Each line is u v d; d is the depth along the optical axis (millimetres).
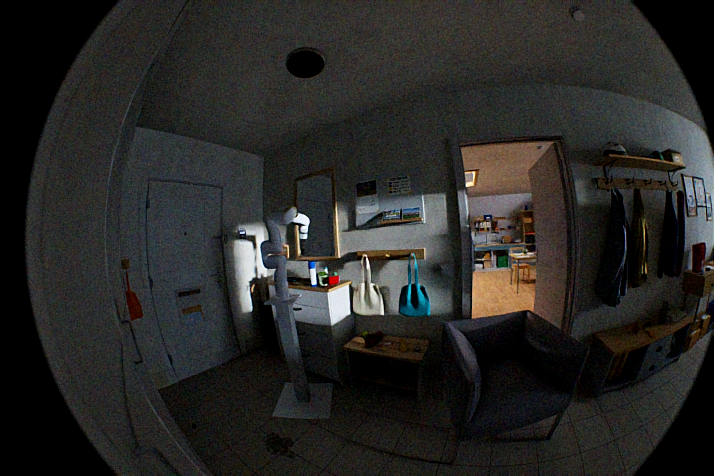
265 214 2442
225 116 1379
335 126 1933
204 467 359
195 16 339
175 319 1311
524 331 1054
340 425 1085
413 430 1006
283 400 1294
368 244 1809
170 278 1336
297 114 1655
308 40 831
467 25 704
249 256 2258
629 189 776
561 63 734
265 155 2425
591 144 931
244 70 933
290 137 2079
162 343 1105
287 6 540
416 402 1302
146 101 697
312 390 1474
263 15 551
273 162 2368
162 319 1179
